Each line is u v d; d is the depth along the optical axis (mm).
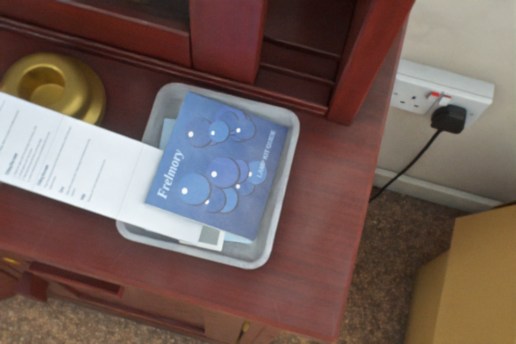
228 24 444
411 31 849
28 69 493
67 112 485
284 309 478
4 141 463
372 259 1317
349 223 504
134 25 482
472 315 857
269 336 799
